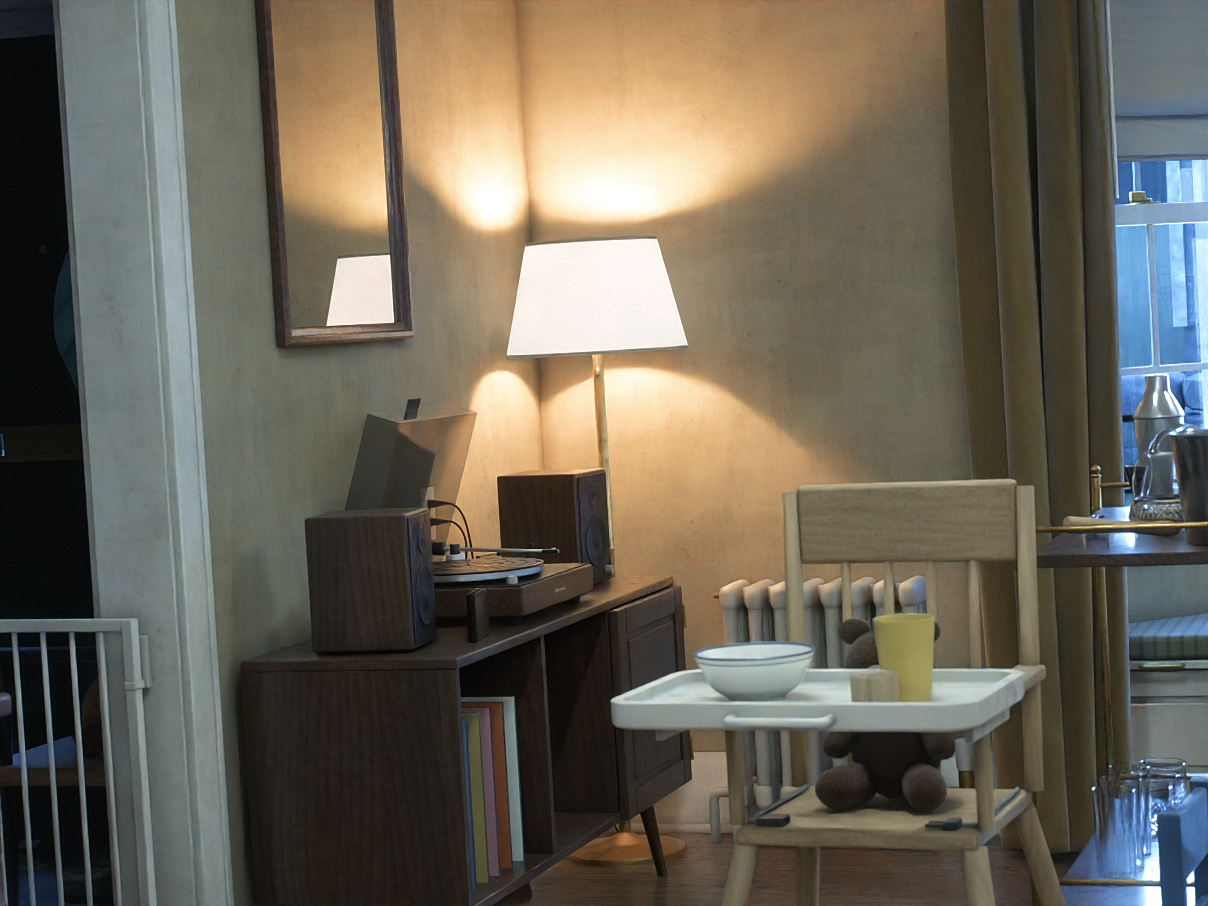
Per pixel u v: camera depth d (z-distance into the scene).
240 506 4.742
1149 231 6.112
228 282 4.731
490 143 6.027
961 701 2.980
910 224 5.967
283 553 4.904
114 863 4.520
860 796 3.420
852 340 6.028
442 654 4.602
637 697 3.203
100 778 4.778
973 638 3.514
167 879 4.522
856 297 6.018
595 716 5.353
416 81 5.616
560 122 6.219
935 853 5.813
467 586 5.001
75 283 4.511
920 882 5.532
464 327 5.827
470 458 5.831
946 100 5.921
